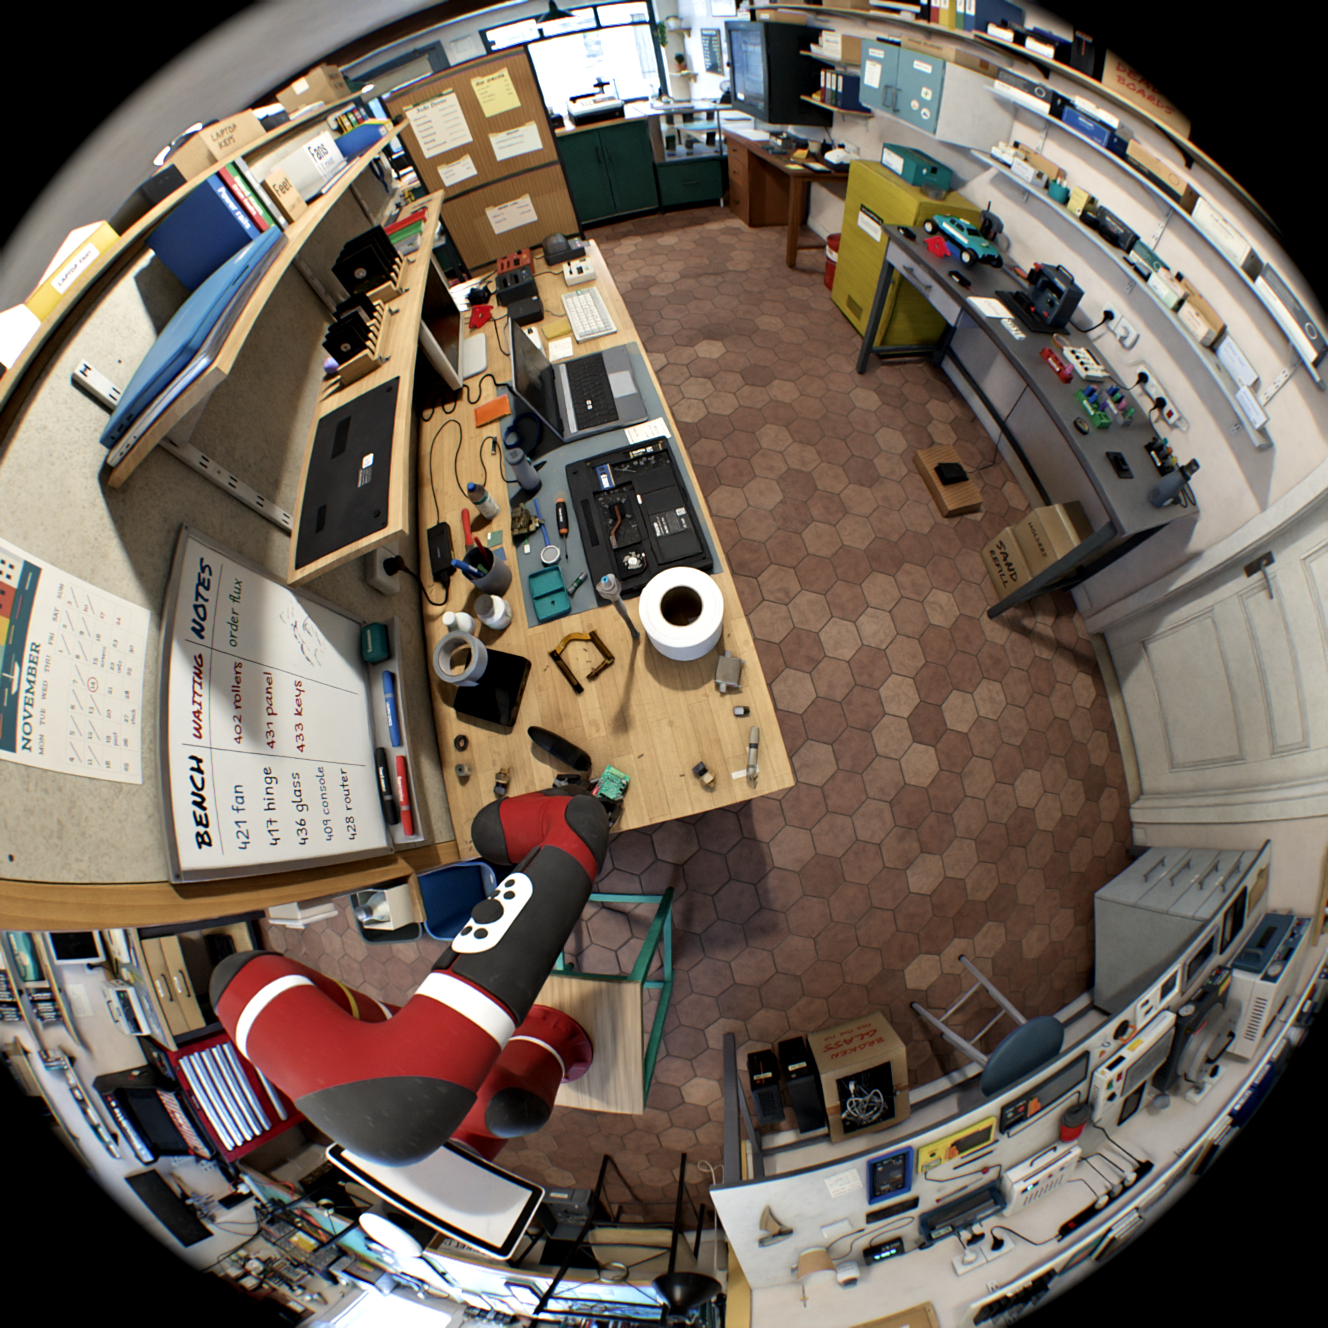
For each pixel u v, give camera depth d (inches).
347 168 17.17
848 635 67.02
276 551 23.41
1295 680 16.18
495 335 50.70
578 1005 30.10
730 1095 38.80
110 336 8.15
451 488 44.76
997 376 62.46
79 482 8.62
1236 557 24.39
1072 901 50.19
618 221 103.91
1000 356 59.02
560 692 37.93
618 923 61.49
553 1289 17.22
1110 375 35.12
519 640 39.51
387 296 29.60
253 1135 33.03
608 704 37.18
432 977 12.14
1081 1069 18.07
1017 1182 13.30
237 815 15.94
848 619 67.58
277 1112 43.11
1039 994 46.79
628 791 35.35
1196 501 29.51
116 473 10.10
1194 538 31.72
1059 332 37.00
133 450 9.99
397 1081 8.00
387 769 28.34
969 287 40.52
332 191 15.22
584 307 48.64
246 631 19.54
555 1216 44.84
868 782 61.61
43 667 6.95
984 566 66.26
